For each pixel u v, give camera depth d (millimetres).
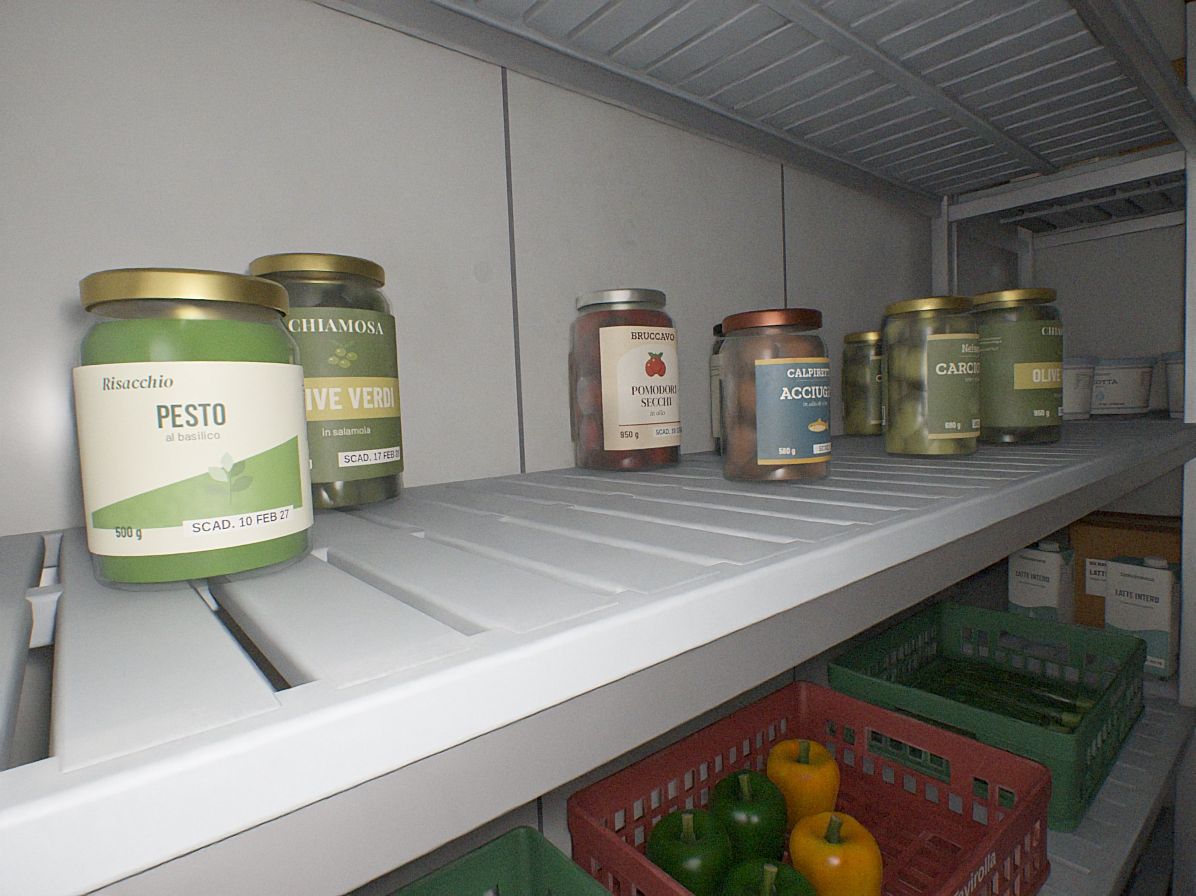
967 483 442
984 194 1208
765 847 636
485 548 308
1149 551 1244
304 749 142
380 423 436
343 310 415
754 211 912
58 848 115
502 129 647
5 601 242
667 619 215
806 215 995
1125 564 1118
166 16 465
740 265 894
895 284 1186
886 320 1166
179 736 135
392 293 578
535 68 622
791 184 968
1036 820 619
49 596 255
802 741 731
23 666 197
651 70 701
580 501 435
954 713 787
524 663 179
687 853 580
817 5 594
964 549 387
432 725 161
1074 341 1526
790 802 705
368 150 561
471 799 175
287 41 517
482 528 352
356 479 422
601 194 731
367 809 156
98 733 136
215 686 158
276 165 514
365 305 430
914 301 603
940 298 593
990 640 1111
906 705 833
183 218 475
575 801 626
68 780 120
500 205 647
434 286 604
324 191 539
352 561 296
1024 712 884
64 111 429
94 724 140
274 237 515
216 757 131
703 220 843
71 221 433
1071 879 648
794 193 974
